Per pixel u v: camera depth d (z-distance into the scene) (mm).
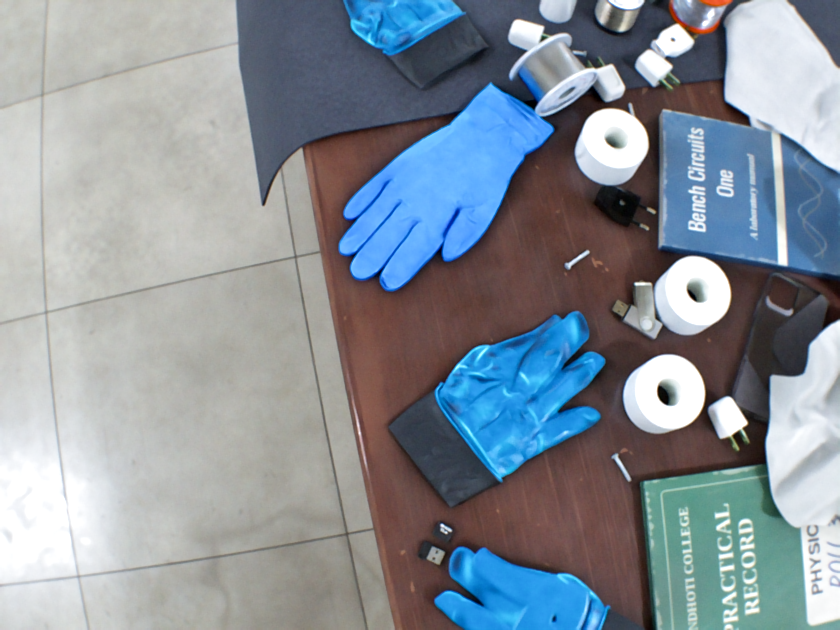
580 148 686
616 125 673
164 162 1670
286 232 1630
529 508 630
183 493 1495
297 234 1629
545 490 634
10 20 1780
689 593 600
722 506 618
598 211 695
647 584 615
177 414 1534
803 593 599
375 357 660
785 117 712
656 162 708
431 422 636
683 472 638
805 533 612
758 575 603
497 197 684
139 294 1594
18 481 1491
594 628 589
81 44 1754
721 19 750
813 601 597
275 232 1630
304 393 1548
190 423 1530
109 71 1732
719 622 594
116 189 1654
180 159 1672
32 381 1545
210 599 1444
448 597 597
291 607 1444
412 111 713
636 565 619
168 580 1451
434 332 665
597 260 683
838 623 591
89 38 1758
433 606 610
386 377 656
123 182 1658
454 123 699
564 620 589
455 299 673
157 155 1674
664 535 612
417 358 660
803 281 682
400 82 720
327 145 708
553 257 683
